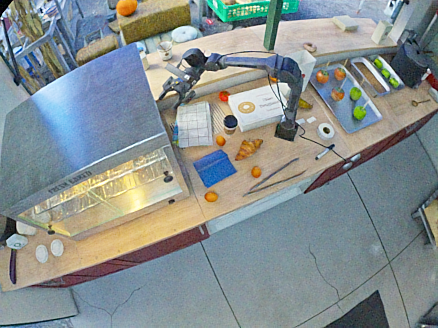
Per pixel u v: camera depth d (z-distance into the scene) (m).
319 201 1.977
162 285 1.711
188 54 0.852
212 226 1.778
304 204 1.967
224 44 1.229
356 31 1.376
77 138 0.558
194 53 0.838
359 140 1.170
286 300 1.680
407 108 1.285
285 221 1.914
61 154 0.541
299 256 1.810
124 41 2.548
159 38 2.542
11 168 0.523
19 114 0.597
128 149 0.554
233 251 1.825
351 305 1.639
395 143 2.030
